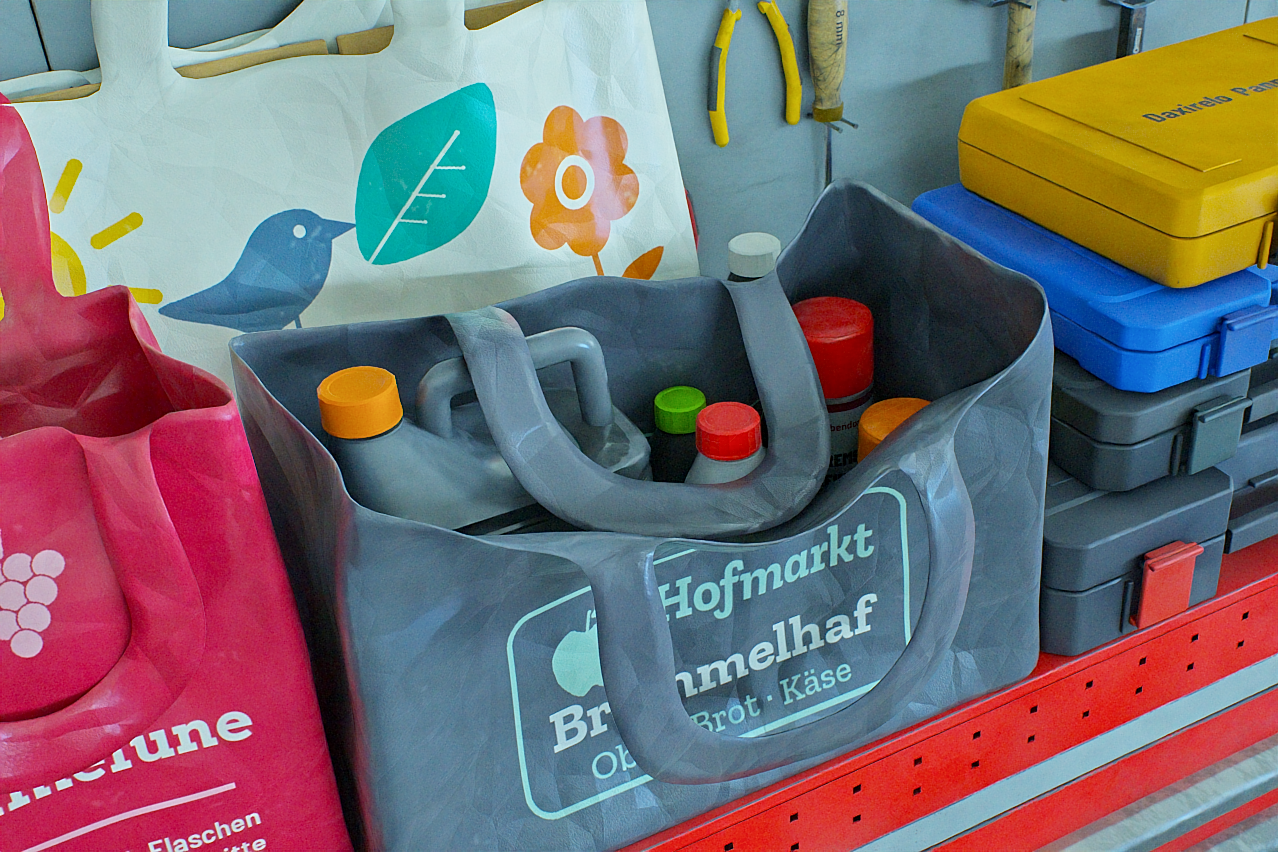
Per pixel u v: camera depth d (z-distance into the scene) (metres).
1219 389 1.069
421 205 1.014
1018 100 1.187
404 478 0.858
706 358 1.022
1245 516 1.115
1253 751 1.237
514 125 1.000
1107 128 1.122
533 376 0.873
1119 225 1.073
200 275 1.003
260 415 0.892
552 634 0.891
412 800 0.856
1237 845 1.272
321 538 0.843
